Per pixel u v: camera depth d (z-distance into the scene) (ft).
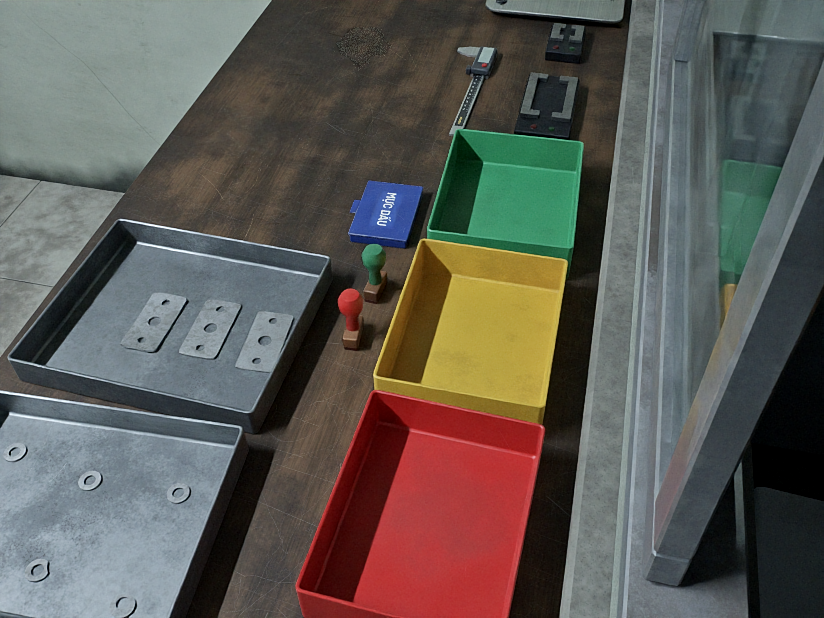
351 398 2.657
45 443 2.536
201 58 6.606
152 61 6.739
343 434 2.560
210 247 3.084
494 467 2.455
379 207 3.244
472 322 2.862
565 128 3.595
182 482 2.434
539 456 2.303
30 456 2.503
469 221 3.234
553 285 2.947
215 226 3.253
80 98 7.199
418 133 3.674
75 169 7.839
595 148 3.579
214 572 2.251
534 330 2.832
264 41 4.262
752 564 1.738
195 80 6.774
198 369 2.732
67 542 2.304
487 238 2.940
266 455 2.511
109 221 3.282
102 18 6.556
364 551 2.274
